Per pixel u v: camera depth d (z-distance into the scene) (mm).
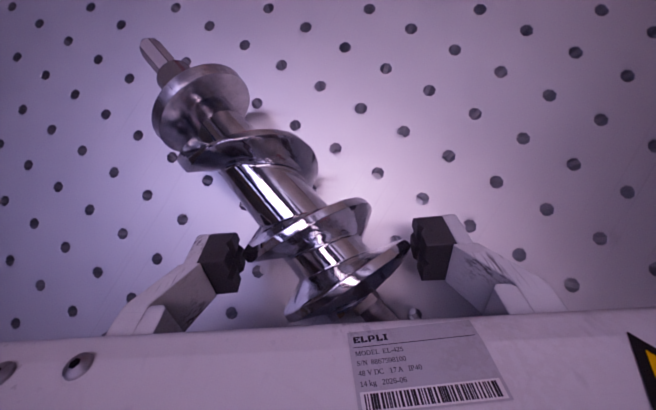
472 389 50
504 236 134
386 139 145
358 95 149
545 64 140
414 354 56
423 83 146
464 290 94
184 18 166
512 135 138
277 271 145
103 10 173
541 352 54
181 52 164
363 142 146
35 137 169
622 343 54
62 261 159
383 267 90
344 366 56
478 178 138
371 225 142
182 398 55
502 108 140
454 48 149
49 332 156
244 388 55
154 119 116
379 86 148
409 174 142
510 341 56
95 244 158
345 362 57
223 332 66
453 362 54
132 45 168
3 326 159
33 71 174
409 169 142
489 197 137
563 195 133
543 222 133
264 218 110
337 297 87
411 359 55
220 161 111
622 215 129
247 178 111
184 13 166
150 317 80
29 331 157
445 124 143
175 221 154
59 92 171
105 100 167
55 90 171
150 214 156
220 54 161
